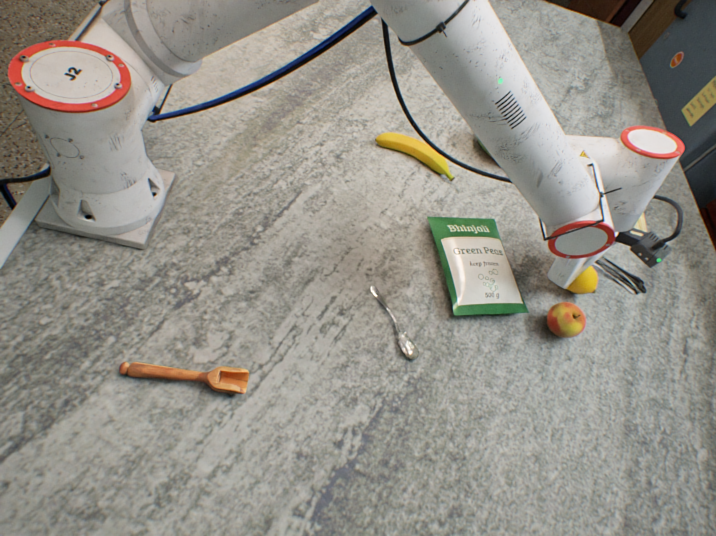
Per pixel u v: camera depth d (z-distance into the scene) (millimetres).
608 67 1365
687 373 826
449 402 675
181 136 802
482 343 744
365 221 813
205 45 574
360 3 1188
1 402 530
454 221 832
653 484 694
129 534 498
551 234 592
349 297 723
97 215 622
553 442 686
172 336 619
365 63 1059
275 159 833
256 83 539
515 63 431
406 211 852
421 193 887
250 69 942
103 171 571
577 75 1292
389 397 654
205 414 579
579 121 1171
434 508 593
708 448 754
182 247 691
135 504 513
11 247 628
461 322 755
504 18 1355
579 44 1394
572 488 657
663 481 702
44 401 542
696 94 1367
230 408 590
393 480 598
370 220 817
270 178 807
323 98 956
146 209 659
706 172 1397
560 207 552
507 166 516
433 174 924
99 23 570
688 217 1076
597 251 605
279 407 607
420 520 581
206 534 516
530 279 845
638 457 711
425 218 855
